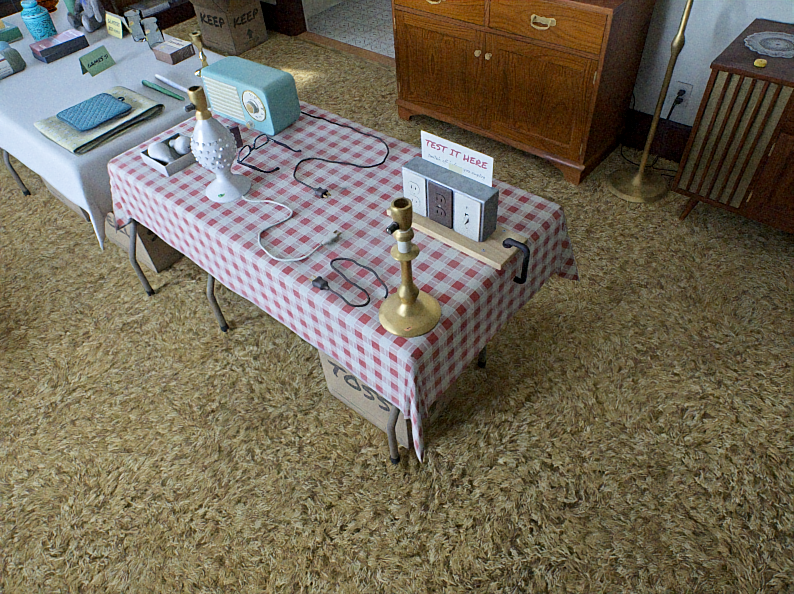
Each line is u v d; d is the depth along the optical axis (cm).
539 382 195.6
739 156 212.3
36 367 216.4
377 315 122.5
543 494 168.5
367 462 180.5
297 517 169.4
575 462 174.8
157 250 241.4
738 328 205.3
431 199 135.0
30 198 294.9
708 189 226.6
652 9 240.7
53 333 227.4
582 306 218.8
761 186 212.2
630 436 180.3
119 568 163.3
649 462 173.2
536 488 170.2
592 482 170.3
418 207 140.2
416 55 288.0
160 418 196.5
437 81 288.9
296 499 173.1
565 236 150.0
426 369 120.5
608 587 150.3
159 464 184.6
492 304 133.3
